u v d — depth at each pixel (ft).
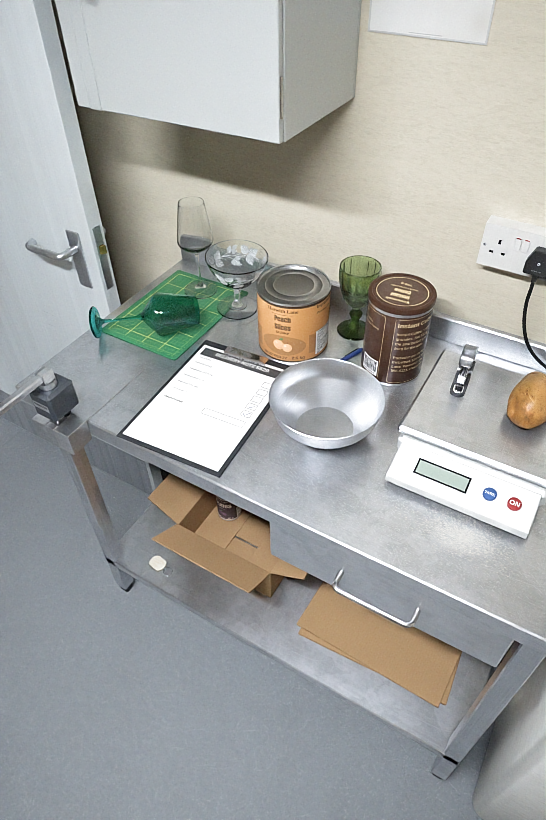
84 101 3.453
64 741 4.991
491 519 2.990
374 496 3.220
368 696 4.612
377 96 3.468
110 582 6.095
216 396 3.803
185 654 5.535
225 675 5.387
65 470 7.207
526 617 2.697
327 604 5.132
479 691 4.617
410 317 3.464
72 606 5.905
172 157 4.573
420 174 3.632
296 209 4.277
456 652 4.798
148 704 5.209
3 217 4.902
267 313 3.829
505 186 3.408
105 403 3.784
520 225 3.456
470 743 3.948
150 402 3.779
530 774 3.379
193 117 3.129
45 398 3.427
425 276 4.066
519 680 3.122
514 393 3.218
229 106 2.974
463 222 3.680
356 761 4.847
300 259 4.547
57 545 6.429
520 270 3.565
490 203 3.517
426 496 3.144
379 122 3.561
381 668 4.719
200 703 5.210
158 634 5.681
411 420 3.308
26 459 7.347
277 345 3.958
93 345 4.240
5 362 6.691
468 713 3.838
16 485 7.048
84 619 5.802
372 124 3.591
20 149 4.245
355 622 5.007
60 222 4.538
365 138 3.671
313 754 4.893
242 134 3.039
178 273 4.909
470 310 4.046
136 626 5.743
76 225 4.457
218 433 3.565
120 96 3.292
